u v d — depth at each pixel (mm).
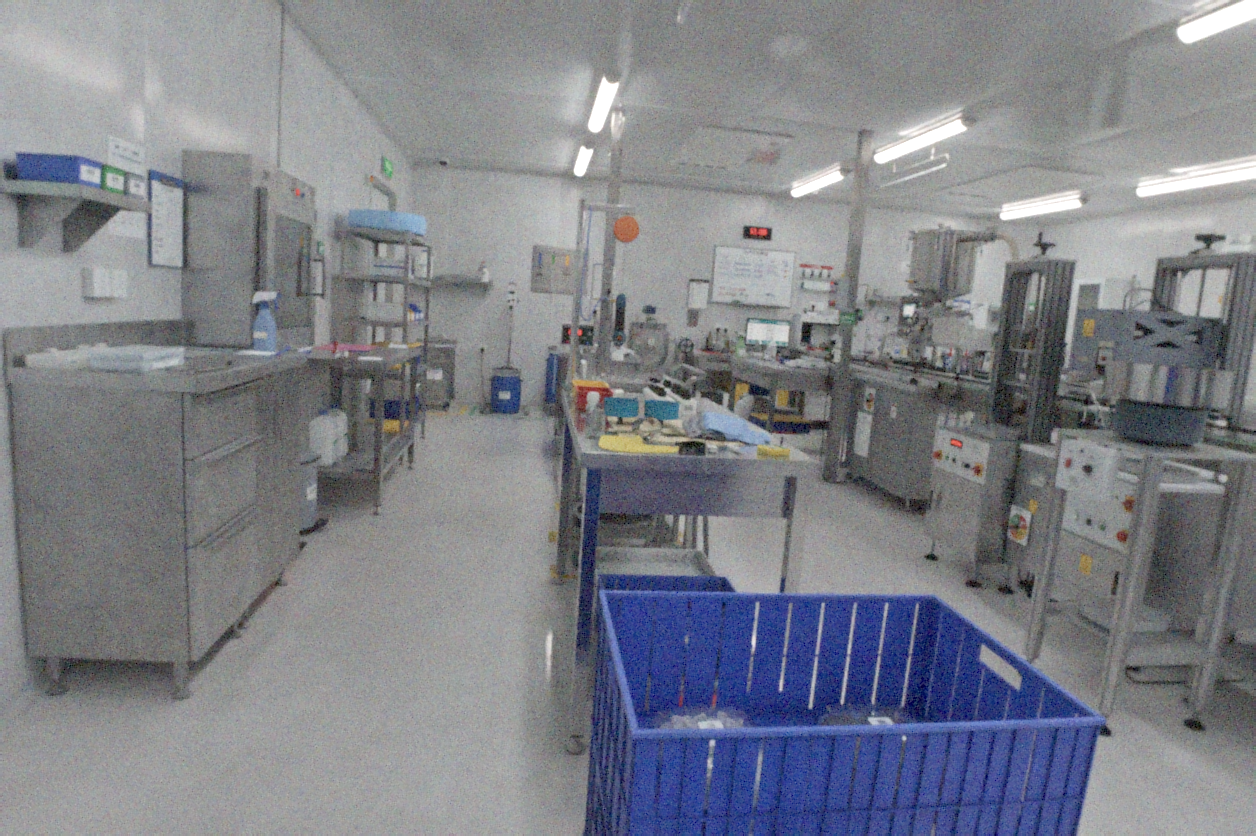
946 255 4340
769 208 7778
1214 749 1968
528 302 7605
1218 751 1958
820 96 4218
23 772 1544
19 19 1663
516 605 2687
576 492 3598
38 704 1803
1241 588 2466
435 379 7073
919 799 833
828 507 4445
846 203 7858
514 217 7462
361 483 4235
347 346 4337
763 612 1196
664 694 1196
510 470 4839
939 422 4339
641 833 797
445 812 1560
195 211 2570
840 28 3206
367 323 4604
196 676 2016
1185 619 2451
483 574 2969
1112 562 2557
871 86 3961
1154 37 2958
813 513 4281
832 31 3248
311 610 2507
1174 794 1757
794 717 1223
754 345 7832
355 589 2718
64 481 1764
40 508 1765
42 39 1753
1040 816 863
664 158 6287
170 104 2428
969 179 6140
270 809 1518
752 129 5094
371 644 2299
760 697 1219
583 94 4535
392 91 4725
